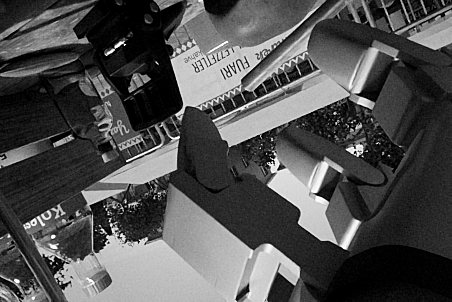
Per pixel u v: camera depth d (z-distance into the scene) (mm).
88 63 476
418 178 108
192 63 4187
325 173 208
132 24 307
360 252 99
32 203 426
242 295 128
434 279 84
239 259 118
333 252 117
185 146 149
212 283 132
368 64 174
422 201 102
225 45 1592
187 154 145
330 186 219
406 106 150
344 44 177
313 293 110
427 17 3432
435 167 109
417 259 89
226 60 4058
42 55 358
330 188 220
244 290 129
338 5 363
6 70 338
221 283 128
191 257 135
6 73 339
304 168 213
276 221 123
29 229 511
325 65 187
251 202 127
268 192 136
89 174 507
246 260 116
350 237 185
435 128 123
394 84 157
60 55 368
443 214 99
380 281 94
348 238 185
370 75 177
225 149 145
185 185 128
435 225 98
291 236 119
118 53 327
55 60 362
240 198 128
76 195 527
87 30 322
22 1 88
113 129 4732
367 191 188
